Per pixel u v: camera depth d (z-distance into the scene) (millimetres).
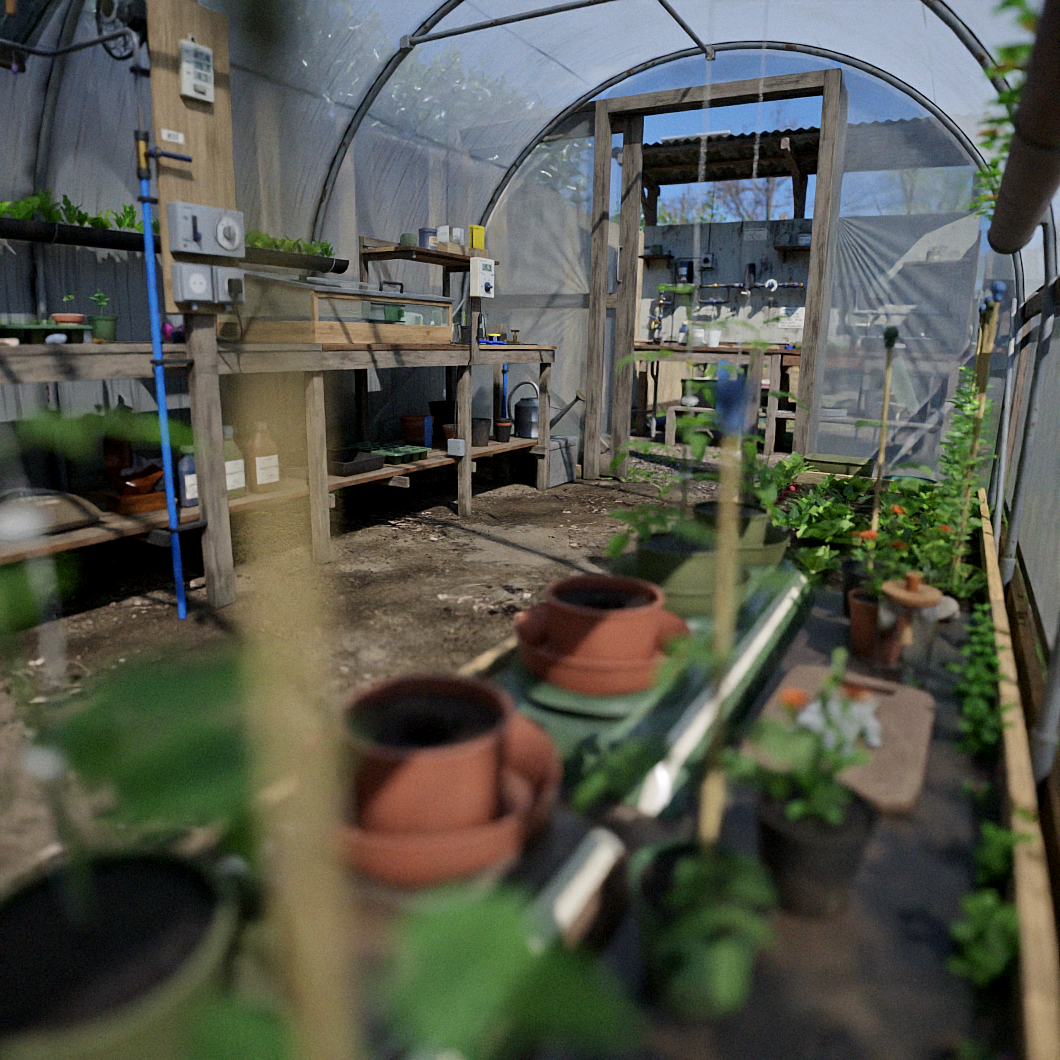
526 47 3241
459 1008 239
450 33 2770
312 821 169
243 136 128
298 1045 277
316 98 2894
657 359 5671
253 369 140
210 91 1853
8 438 2400
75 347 1735
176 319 2871
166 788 274
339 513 3370
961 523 1849
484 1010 237
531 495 3823
